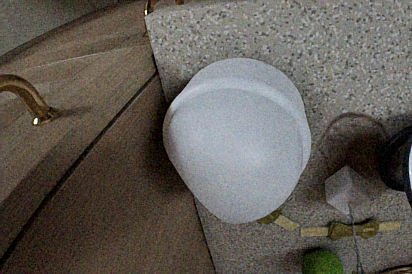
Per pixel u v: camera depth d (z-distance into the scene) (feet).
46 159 0.450
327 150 0.879
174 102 0.709
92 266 0.537
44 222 0.428
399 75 0.690
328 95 0.777
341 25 0.662
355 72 0.721
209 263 1.352
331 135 0.846
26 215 0.398
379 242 1.070
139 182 0.747
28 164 0.433
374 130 0.801
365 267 1.187
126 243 0.669
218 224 1.202
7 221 0.360
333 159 0.893
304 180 0.967
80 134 0.539
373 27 0.642
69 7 2.810
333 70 0.734
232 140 0.561
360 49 0.683
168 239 0.907
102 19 2.047
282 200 0.633
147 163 0.794
